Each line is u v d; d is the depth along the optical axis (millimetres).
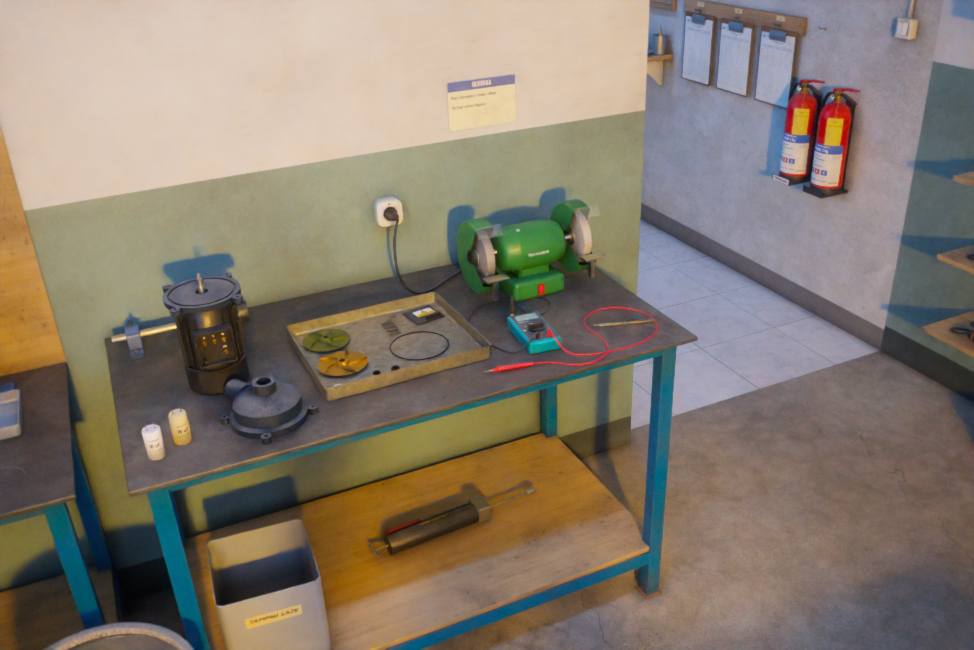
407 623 2205
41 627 2224
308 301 2361
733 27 4034
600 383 2991
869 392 3410
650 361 3687
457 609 2242
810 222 3908
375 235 2417
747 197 4261
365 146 2302
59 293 2122
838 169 3574
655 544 2421
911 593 2464
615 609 2461
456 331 2168
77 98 1966
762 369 3596
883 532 2696
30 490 1723
